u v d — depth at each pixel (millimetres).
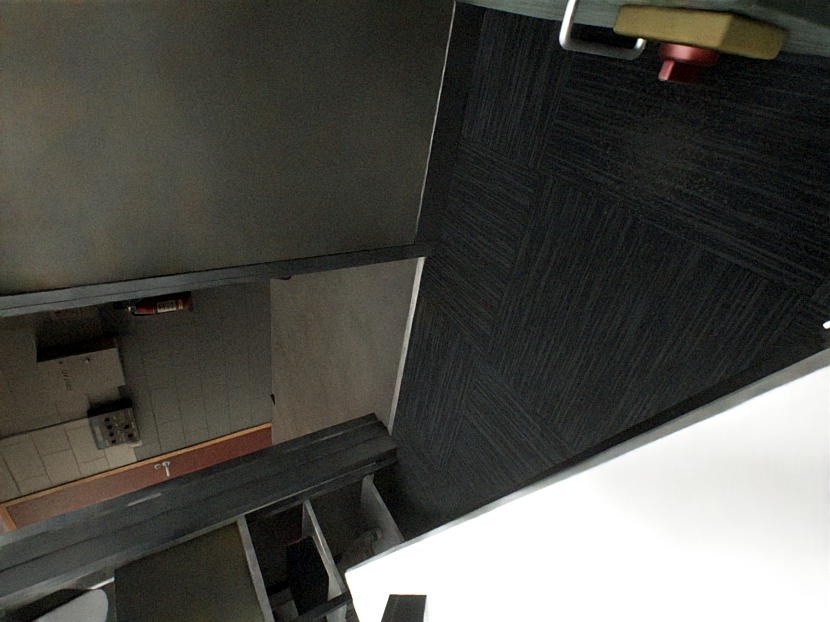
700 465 73
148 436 3962
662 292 918
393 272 1887
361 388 2402
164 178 1034
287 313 3448
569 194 1073
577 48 443
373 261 1459
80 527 1620
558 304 1156
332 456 2027
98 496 4018
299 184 1206
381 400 2204
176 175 1043
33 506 3736
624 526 88
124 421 3655
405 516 2182
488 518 128
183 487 1827
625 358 1015
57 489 3764
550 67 1061
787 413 62
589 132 1001
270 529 1977
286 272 1316
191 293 3464
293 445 2045
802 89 682
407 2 1101
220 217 1146
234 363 4017
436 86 1258
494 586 131
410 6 1109
